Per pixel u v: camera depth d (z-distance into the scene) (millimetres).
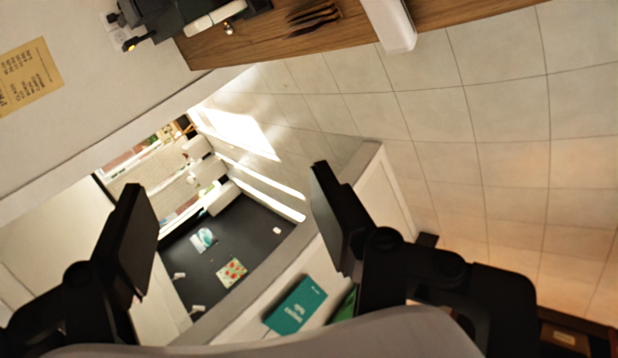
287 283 1018
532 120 877
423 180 1550
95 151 777
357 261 56
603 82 579
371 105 1665
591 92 627
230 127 3931
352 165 1645
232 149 4466
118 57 940
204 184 5085
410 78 1367
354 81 1696
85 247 1972
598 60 588
